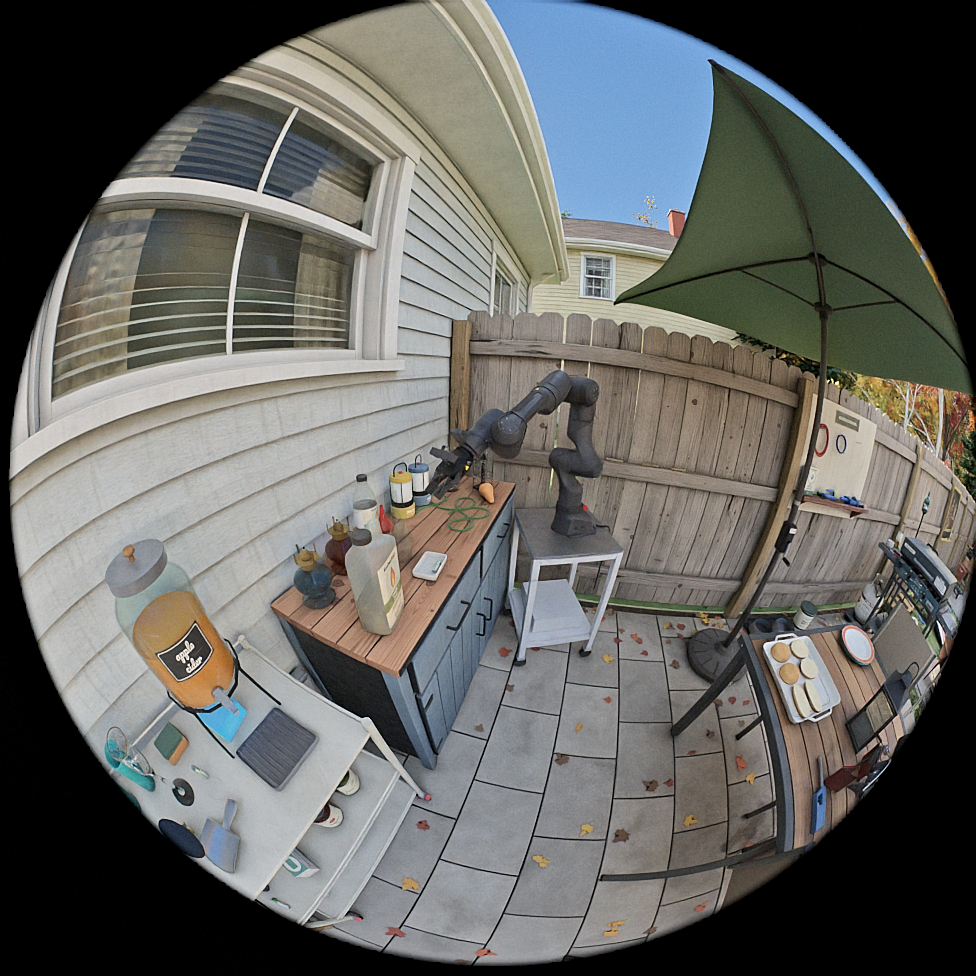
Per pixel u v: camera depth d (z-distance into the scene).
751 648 0.695
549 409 1.032
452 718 1.000
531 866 0.427
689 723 0.906
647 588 1.888
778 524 1.389
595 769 0.872
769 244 0.607
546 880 0.348
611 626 1.768
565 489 1.330
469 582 0.994
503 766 0.920
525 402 0.950
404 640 0.634
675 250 0.729
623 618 1.830
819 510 1.273
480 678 1.402
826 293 0.699
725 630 1.582
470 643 1.126
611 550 1.264
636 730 1.040
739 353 1.255
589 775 0.846
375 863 0.307
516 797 0.767
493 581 1.400
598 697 1.267
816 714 0.314
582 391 1.084
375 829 0.461
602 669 1.445
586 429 1.224
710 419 1.439
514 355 1.602
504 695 1.303
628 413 1.573
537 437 1.762
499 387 1.722
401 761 0.893
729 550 1.631
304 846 0.208
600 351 1.470
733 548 1.618
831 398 1.076
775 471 1.383
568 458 1.290
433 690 0.756
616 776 0.818
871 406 0.907
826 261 0.499
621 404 1.568
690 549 1.715
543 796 0.775
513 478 1.887
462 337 1.589
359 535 0.566
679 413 1.486
